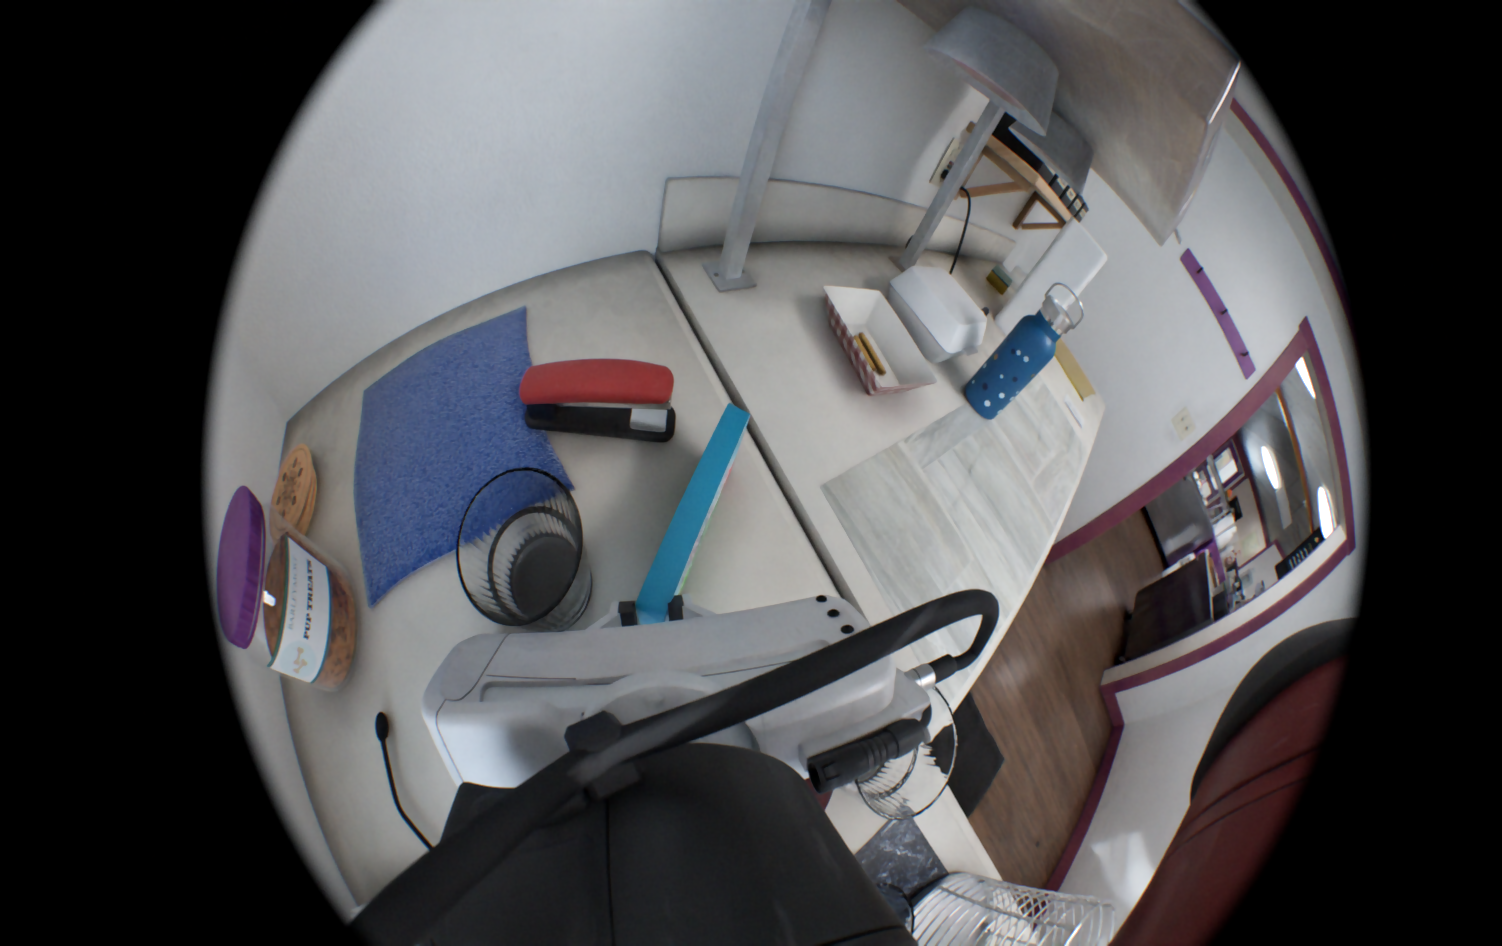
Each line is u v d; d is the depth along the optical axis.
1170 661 1.161
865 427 0.419
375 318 0.205
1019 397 0.619
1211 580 1.281
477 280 0.299
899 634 0.069
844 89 0.365
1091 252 0.494
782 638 0.147
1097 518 1.533
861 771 0.097
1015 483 0.487
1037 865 0.996
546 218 0.310
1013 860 1.000
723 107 0.324
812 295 0.506
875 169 0.529
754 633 0.150
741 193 0.363
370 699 0.121
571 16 0.138
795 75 0.250
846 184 0.533
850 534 0.347
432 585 0.192
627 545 0.273
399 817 0.090
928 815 0.245
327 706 0.083
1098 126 0.165
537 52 0.149
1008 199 0.795
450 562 0.207
